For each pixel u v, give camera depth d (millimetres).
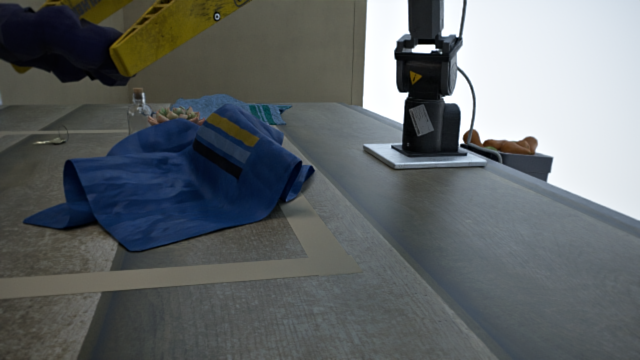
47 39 210
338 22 4736
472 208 590
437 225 532
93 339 316
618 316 357
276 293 381
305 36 4704
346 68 4862
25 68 261
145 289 382
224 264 427
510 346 319
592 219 560
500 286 399
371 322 344
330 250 461
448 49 758
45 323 333
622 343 324
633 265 442
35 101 1941
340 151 883
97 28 220
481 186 683
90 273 405
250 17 4557
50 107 1363
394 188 665
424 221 543
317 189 652
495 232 515
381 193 641
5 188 627
